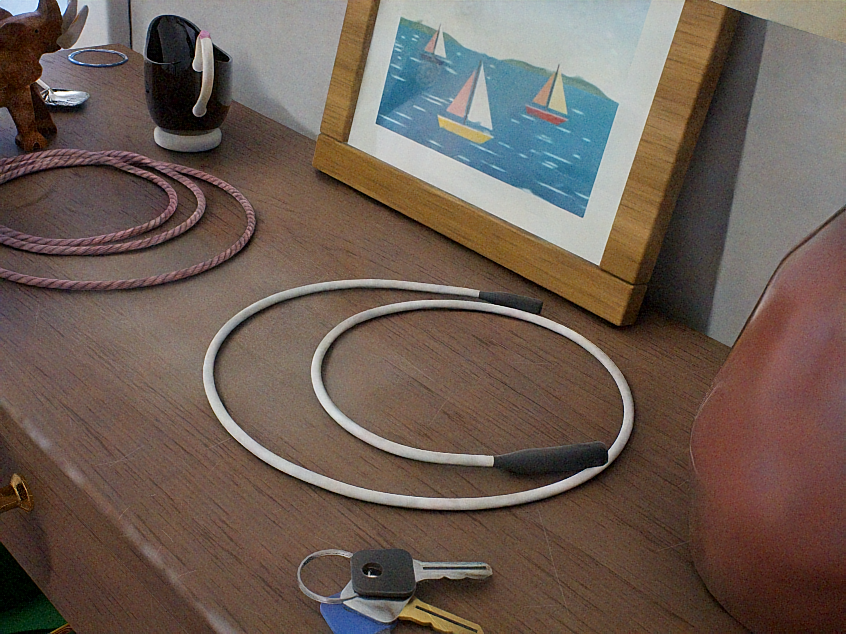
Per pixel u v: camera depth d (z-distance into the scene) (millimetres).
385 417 471
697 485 376
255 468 431
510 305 564
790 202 535
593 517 424
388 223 653
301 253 606
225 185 671
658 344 552
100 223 616
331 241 624
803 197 529
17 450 458
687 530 422
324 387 488
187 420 455
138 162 693
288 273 583
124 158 693
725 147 553
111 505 404
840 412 323
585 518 423
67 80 834
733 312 577
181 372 488
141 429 447
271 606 366
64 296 538
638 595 387
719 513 362
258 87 841
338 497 420
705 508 373
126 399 465
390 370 506
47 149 707
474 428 470
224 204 655
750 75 532
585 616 375
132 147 724
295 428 458
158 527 395
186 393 473
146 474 421
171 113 697
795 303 339
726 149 553
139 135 745
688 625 376
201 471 426
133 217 627
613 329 562
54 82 827
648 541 414
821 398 327
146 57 699
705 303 588
